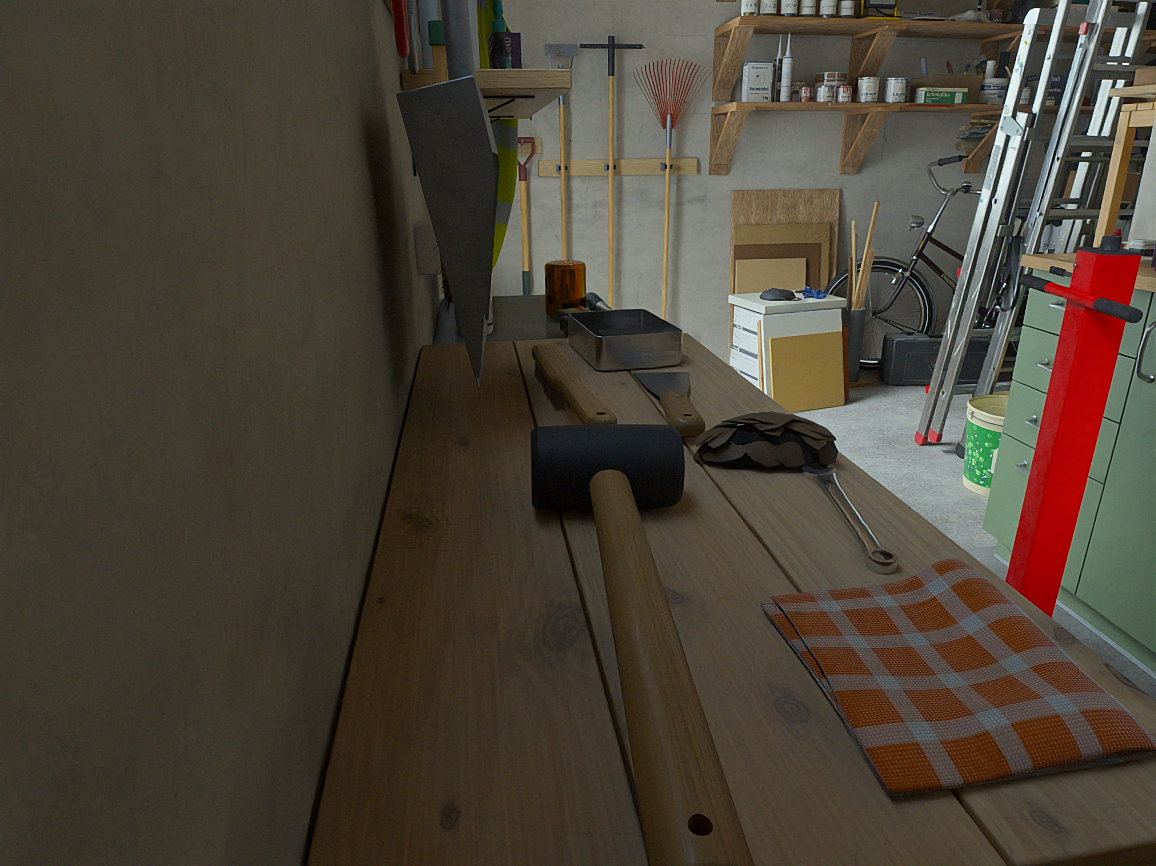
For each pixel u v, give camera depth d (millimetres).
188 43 189
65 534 121
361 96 516
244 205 231
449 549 438
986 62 3767
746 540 444
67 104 129
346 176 433
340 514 356
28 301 114
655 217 3940
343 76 441
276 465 251
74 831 117
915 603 364
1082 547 1788
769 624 363
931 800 261
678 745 254
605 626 364
